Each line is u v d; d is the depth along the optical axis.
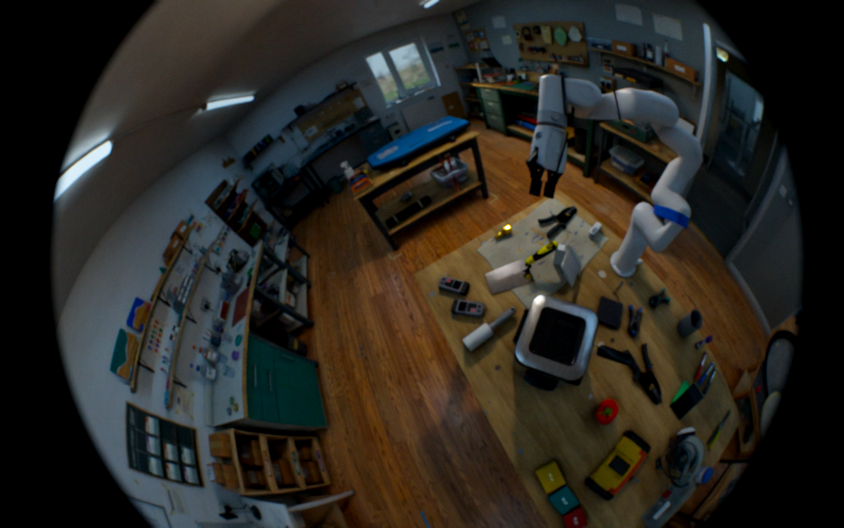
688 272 1.038
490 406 0.607
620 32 0.667
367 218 2.984
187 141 1.111
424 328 1.785
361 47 2.451
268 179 3.305
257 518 0.423
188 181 1.476
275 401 1.133
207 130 1.443
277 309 1.886
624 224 1.591
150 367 0.528
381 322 1.956
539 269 0.819
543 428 0.502
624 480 0.246
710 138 1.044
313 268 2.799
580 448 0.410
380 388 1.595
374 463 1.222
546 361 0.458
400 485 1.071
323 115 3.082
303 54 1.611
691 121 0.621
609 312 0.603
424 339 1.729
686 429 0.195
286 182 3.482
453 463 1.100
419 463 1.157
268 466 0.797
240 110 1.972
